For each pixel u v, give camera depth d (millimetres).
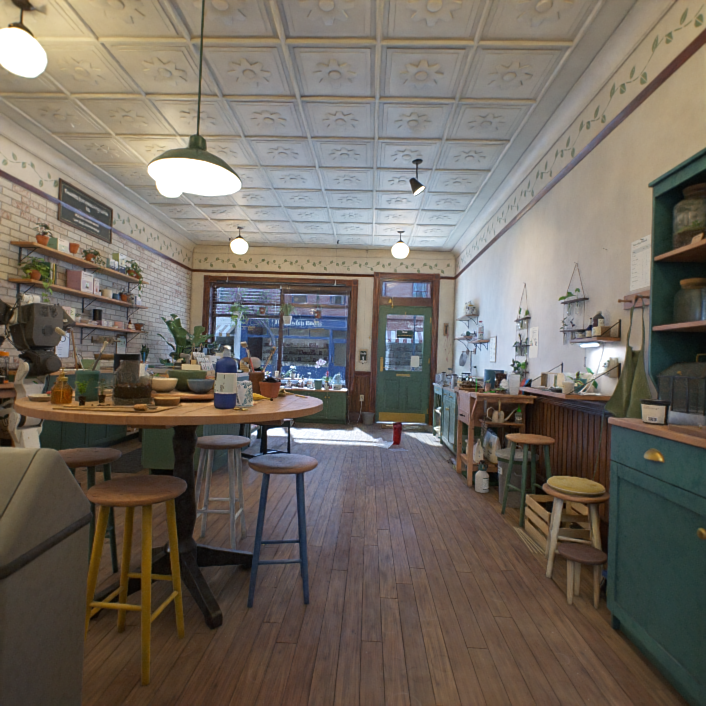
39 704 1109
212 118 3671
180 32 2721
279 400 2137
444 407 5897
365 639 1748
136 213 6072
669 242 1896
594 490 2267
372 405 7871
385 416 7878
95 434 4769
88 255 4853
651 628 1610
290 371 8037
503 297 4958
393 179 4765
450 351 7854
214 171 2219
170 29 2692
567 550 2092
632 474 1745
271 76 3103
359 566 2366
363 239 7183
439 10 2467
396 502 3467
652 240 1906
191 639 1709
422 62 2892
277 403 1993
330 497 3532
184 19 2614
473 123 3599
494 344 5212
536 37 2649
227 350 1737
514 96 3236
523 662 1647
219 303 8197
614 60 2740
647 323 2362
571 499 2259
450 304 7868
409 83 3113
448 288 7874
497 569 2390
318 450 5334
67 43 2855
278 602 1990
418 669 1588
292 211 5940
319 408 1998
